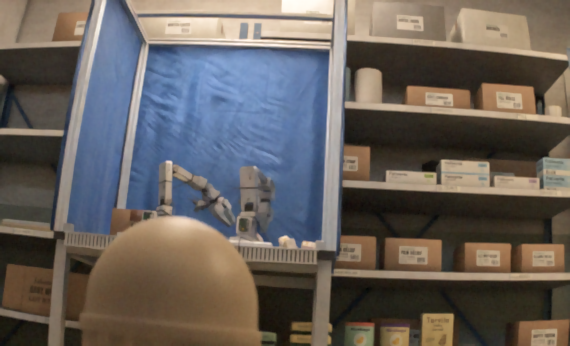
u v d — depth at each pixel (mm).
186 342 773
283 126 2556
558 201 2623
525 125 2710
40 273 2564
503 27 2851
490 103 2744
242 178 1928
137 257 813
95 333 795
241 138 2547
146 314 774
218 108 2593
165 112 2588
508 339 2602
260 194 2060
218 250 861
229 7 3406
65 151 1856
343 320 2920
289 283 2323
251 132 2559
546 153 3082
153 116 2584
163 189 1928
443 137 2960
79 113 1892
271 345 2445
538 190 2551
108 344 775
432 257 2549
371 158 3143
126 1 2278
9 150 2948
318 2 2899
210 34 2852
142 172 2513
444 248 3005
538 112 3178
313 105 2579
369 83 2771
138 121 2573
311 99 2587
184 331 770
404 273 2470
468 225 3035
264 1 3411
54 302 1734
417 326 2666
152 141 2556
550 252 2530
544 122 2651
